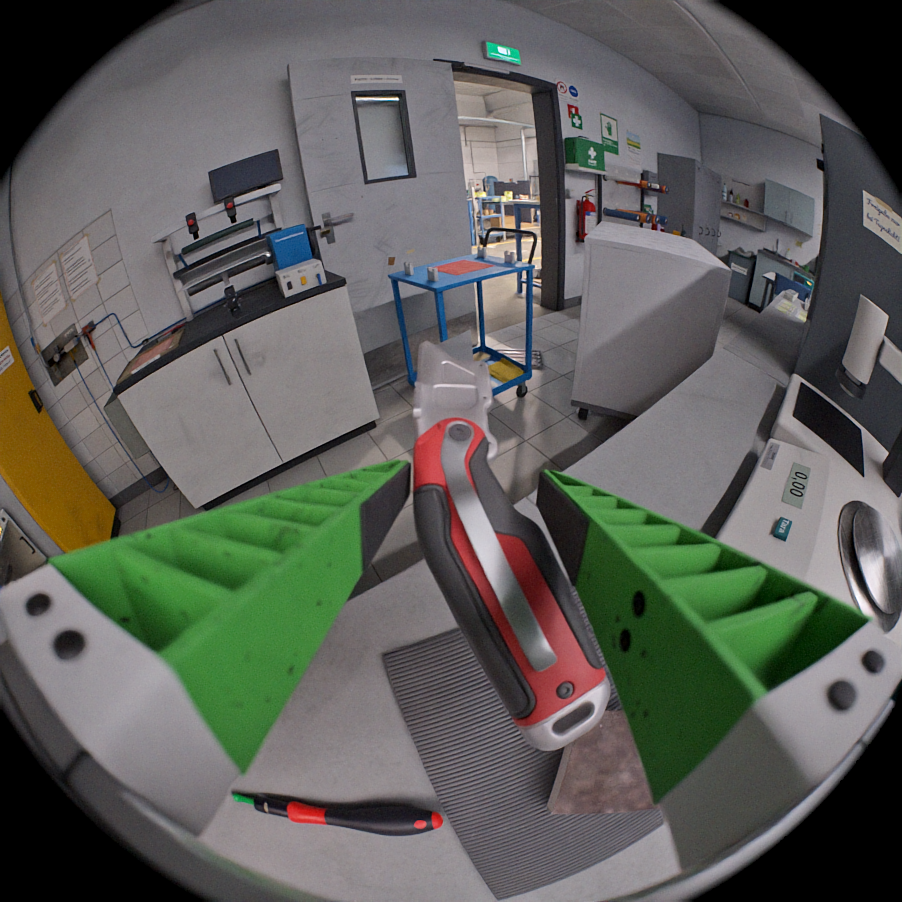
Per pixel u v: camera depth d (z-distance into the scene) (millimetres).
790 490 196
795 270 2162
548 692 69
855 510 136
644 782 93
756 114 1171
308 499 71
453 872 75
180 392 1092
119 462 1430
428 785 132
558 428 1679
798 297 1553
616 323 1268
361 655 205
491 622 78
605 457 322
